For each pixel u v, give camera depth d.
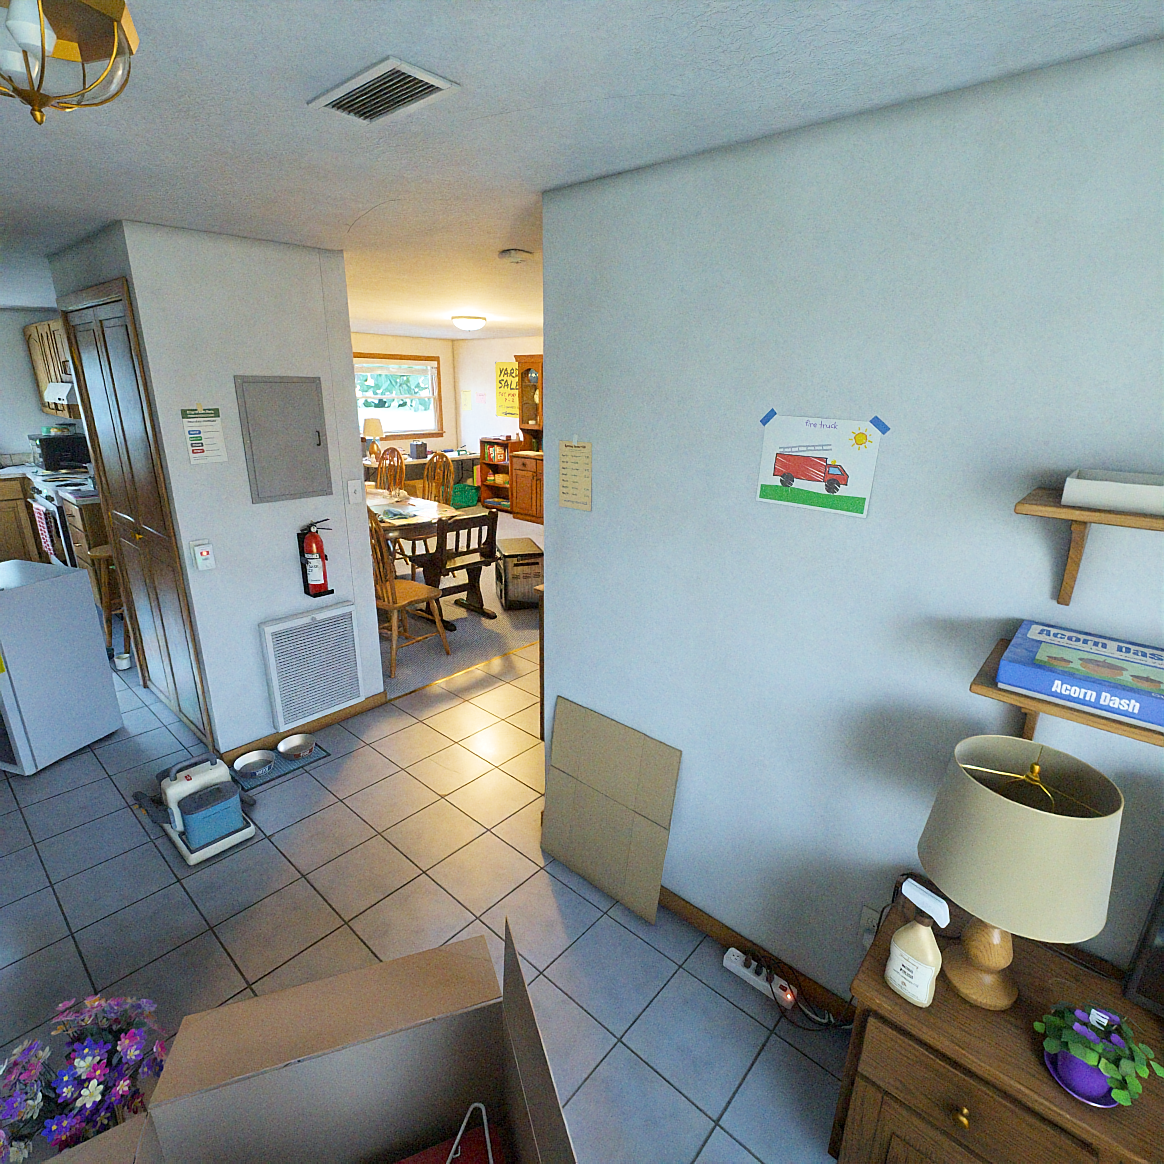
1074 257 1.117
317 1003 1.416
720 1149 1.490
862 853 1.645
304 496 2.914
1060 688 1.036
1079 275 1.118
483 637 4.430
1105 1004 1.219
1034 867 1.031
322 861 2.353
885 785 1.563
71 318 2.963
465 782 2.831
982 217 1.191
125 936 2.023
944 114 1.195
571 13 0.927
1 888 2.201
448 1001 1.394
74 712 2.959
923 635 1.426
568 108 1.264
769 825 1.822
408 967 1.517
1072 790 1.184
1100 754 1.253
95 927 2.054
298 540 2.939
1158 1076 1.092
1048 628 1.232
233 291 2.525
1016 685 1.078
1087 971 1.287
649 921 2.108
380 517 4.506
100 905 2.139
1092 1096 1.050
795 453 1.528
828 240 1.377
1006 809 1.045
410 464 8.035
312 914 2.120
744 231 1.494
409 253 2.872
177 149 1.506
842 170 1.329
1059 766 1.196
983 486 1.285
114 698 3.136
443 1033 1.368
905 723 1.497
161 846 2.412
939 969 1.184
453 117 1.310
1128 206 1.058
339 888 2.229
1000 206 1.170
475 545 6.894
